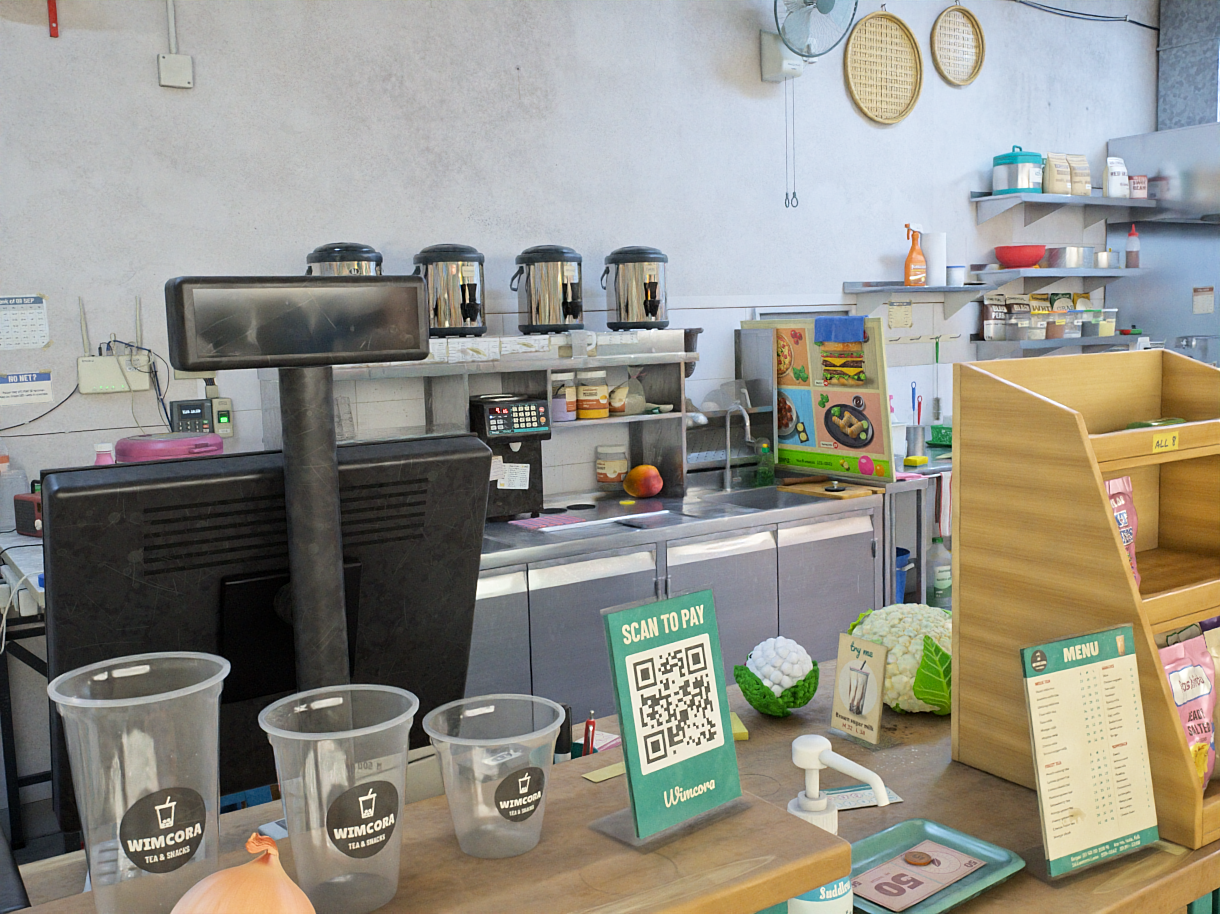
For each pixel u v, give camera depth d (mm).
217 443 3097
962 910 1036
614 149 4280
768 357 4512
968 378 1312
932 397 5336
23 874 1159
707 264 4559
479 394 4052
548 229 4152
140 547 915
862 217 5003
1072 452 1209
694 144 4480
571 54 4149
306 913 596
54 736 953
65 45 3252
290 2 3587
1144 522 1547
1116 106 5931
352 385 3793
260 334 877
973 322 5452
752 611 3759
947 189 5284
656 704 796
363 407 3819
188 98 3444
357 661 1071
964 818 1223
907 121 5109
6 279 3216
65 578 892
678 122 4430
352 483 996
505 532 3585
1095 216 5781
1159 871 1097
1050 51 5610
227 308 862
